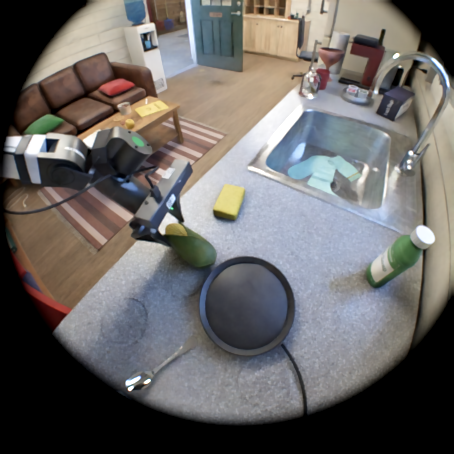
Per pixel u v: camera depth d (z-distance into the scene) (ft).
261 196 1.889
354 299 1.285
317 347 1.106
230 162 2.209
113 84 7.171
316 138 3.244
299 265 1.455
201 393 0.952
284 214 1.754
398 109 2.717
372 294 1.299
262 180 2.027
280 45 13.897
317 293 1.322
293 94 3.384
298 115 2.885
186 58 14.803
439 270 1.261
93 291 1.301
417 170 2.146
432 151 2.145
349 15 3.811
